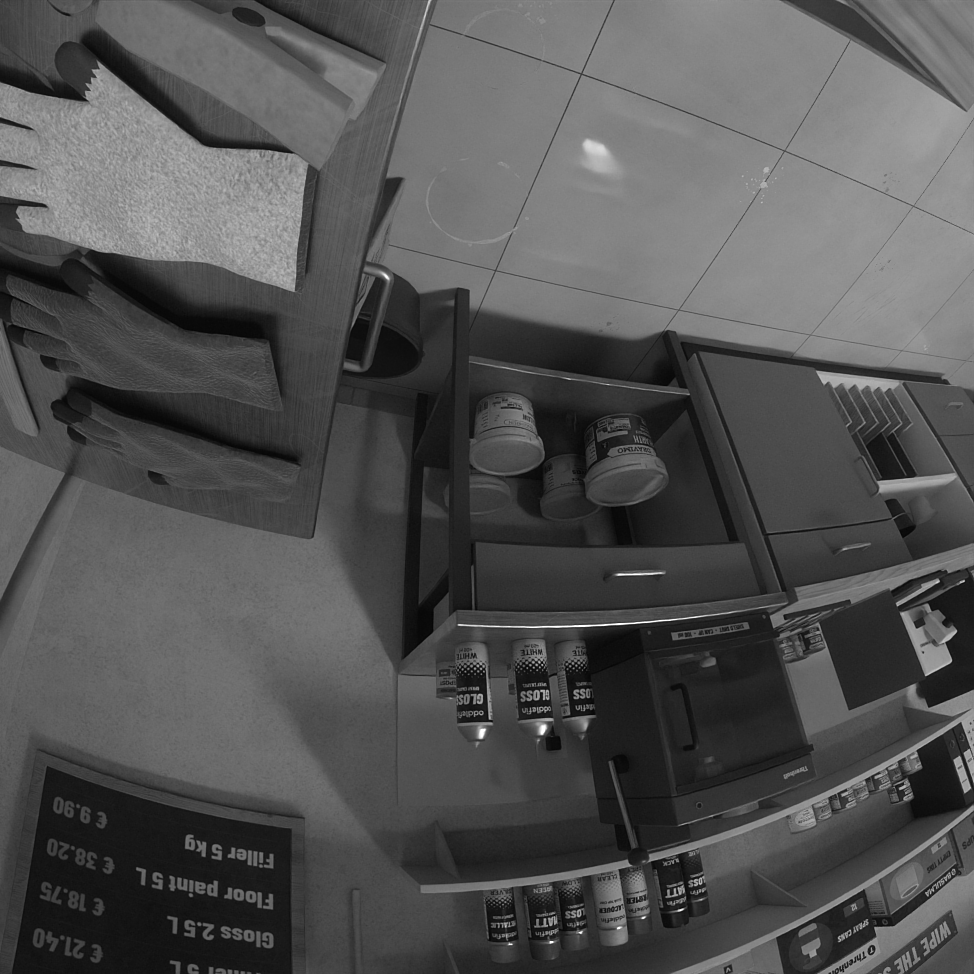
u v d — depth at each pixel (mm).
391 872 592
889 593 1105
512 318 1587
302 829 609
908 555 1152
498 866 636
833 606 1049
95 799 450
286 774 718
